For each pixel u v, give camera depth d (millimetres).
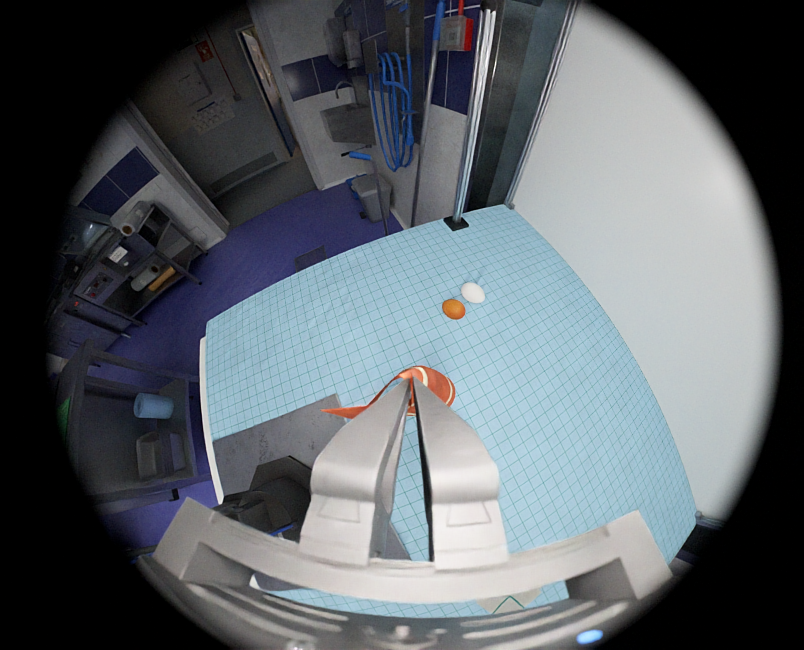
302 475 296
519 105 395
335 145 1631
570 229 438
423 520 278
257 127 1845
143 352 1225
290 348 417
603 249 372
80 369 260
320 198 1918
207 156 1744
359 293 468
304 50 753
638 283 316
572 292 458
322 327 436
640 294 319
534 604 177
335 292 472
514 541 248
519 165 463
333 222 1713
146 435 547
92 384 387
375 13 389
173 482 493
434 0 221
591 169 302
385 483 72
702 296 186
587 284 458
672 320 259
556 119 298
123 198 755
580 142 287
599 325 417
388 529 265
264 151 2200
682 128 106
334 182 2004
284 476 293
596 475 281
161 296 1518
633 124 172
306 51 766
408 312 444
